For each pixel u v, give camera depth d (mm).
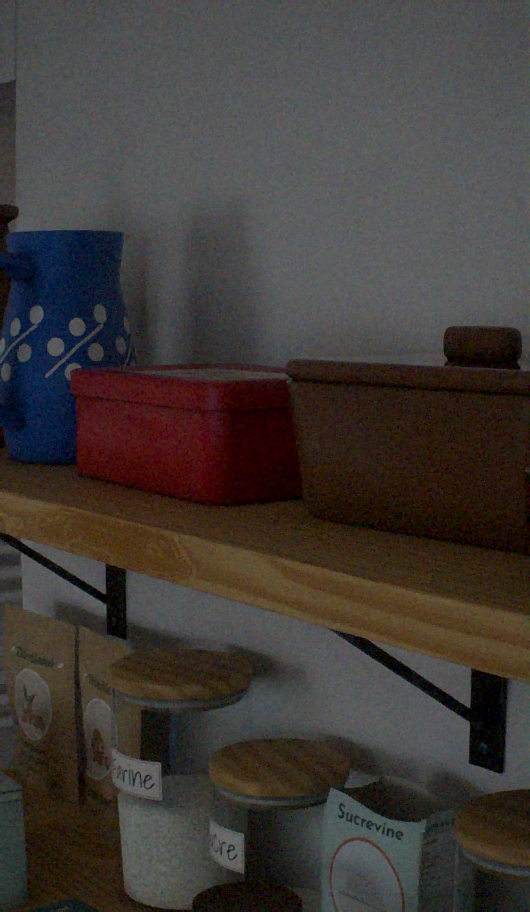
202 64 1167
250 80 1116
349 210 1032
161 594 1272
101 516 825
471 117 926
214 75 1155
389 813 983
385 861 905
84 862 1191
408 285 988
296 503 872
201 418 858
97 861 1194
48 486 950
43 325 1055
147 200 1248
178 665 1114
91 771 1250
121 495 908
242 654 1178
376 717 1046
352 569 662
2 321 1182
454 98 937
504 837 786
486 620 579
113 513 833
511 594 603
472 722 938
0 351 1079
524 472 614
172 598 1258
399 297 996
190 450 871
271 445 873
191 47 1179
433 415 723
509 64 895
